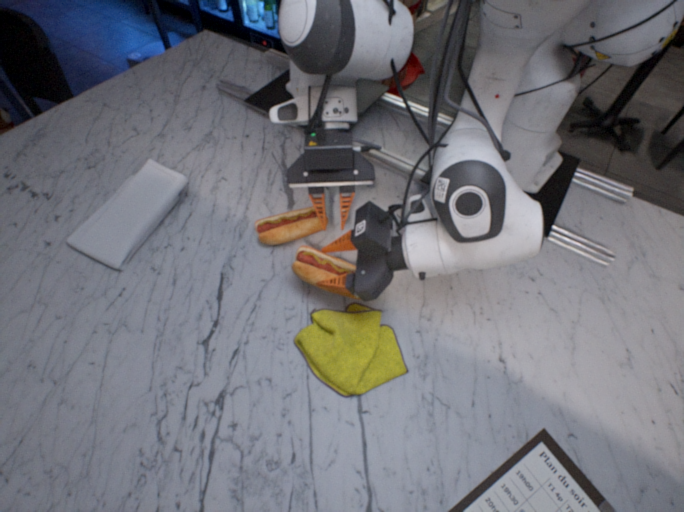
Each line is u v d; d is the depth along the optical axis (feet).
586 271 2.396
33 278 2.243
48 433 1.762
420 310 2.198
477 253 1.577
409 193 2.753
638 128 7.668
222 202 2.645
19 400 1.843
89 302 2.162
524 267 2.399
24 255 2.336
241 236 2.475
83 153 2.896
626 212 2.709
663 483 1.721
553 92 2.074
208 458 1.723
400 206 1.588
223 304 2.181
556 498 1.664
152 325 2.092
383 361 1.976
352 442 1.780
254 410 1.849
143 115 3.197
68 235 2.436
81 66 8.379
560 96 2.085
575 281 2.349
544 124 2.234
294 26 1.246
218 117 3.213
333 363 1.904
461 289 2.290
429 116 1.651
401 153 3.012
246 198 2.674
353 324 2.108
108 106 3.255
